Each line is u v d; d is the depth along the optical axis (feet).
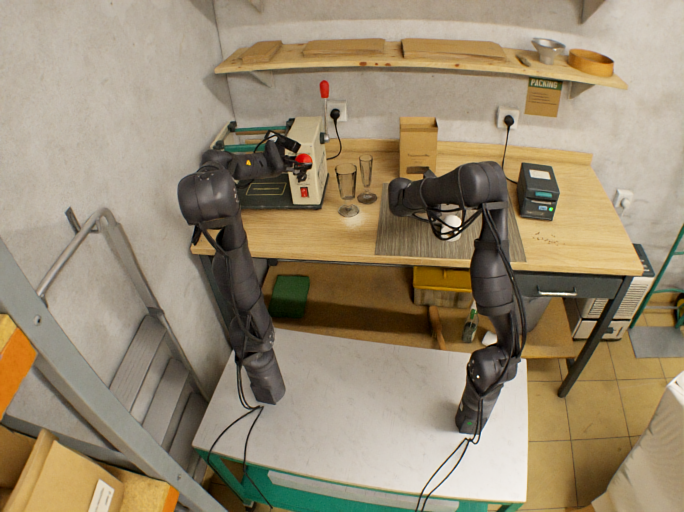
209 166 3.080
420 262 4.560
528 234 4.680
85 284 3.247
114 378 3.589
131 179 3.826
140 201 4.011
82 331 3.208
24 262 2.545
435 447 3.644
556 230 4.699
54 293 2.870
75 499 1.391
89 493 1.477
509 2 4.441
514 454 3.489
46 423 2.700
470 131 5.787
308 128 4.900
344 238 4.841
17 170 2.408
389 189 3.814
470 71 5.189
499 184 2.800
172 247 4.700
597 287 4.461
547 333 6.303
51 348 1.136
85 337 3.245
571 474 5.231
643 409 5.745
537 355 6.034
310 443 3.773
